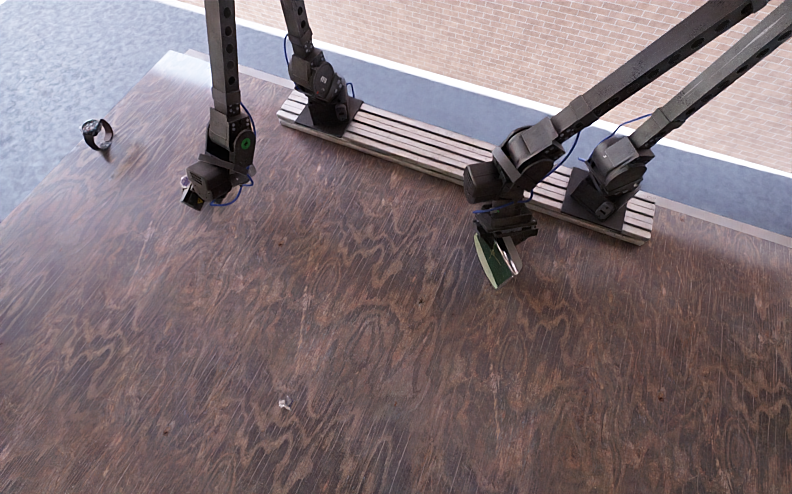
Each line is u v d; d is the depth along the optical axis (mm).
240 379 769
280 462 706
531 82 5214
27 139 2227
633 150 692
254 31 2613
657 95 4684
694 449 707
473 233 904
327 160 1001
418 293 842
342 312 826
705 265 862
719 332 798
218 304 837
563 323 810
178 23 2658
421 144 970
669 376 762
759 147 4742
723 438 714
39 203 955
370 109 1022
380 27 5407
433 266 869
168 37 2597
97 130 978
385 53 5767
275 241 901
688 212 925
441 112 2278
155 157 1012
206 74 1144
